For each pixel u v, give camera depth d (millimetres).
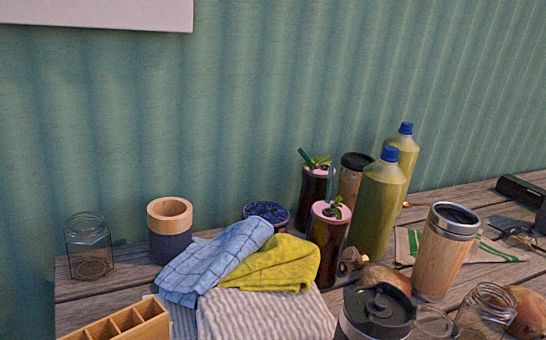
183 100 693
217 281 583
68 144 635
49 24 523
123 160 696
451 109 1050
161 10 579
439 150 1105
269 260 602
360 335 406
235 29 671
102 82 611
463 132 1117
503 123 1175
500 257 827
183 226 674
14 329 747
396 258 798
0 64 544
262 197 876
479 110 1093
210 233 809
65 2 520
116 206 720
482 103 1089
